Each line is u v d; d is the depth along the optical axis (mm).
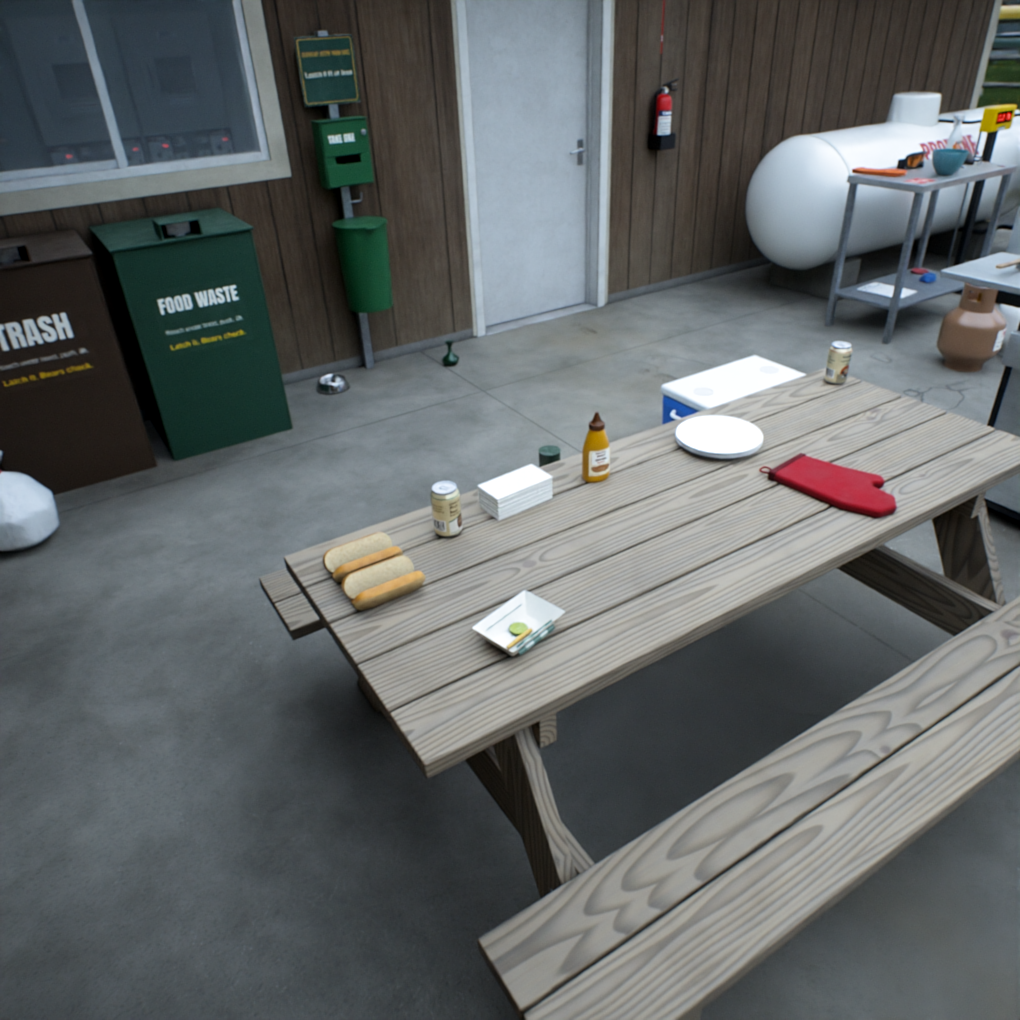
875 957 1705
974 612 2087
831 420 2240
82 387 3471
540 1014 1228
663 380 4416
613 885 1404
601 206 5222
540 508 1907
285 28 3812
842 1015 1610
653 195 5424
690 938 1318
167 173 3808
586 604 1589
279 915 1845
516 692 1390
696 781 2113
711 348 4800
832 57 5741
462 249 4824
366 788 2141
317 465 3737
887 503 1814
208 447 3894
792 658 2495
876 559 2305
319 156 4043
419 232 4628
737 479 1983
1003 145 5601
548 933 1336
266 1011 1665
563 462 2098
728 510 1863
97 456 3631
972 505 1997
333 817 2067
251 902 1875
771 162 5151
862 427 2195
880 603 2704
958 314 4231
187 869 1957
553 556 1735
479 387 4446
